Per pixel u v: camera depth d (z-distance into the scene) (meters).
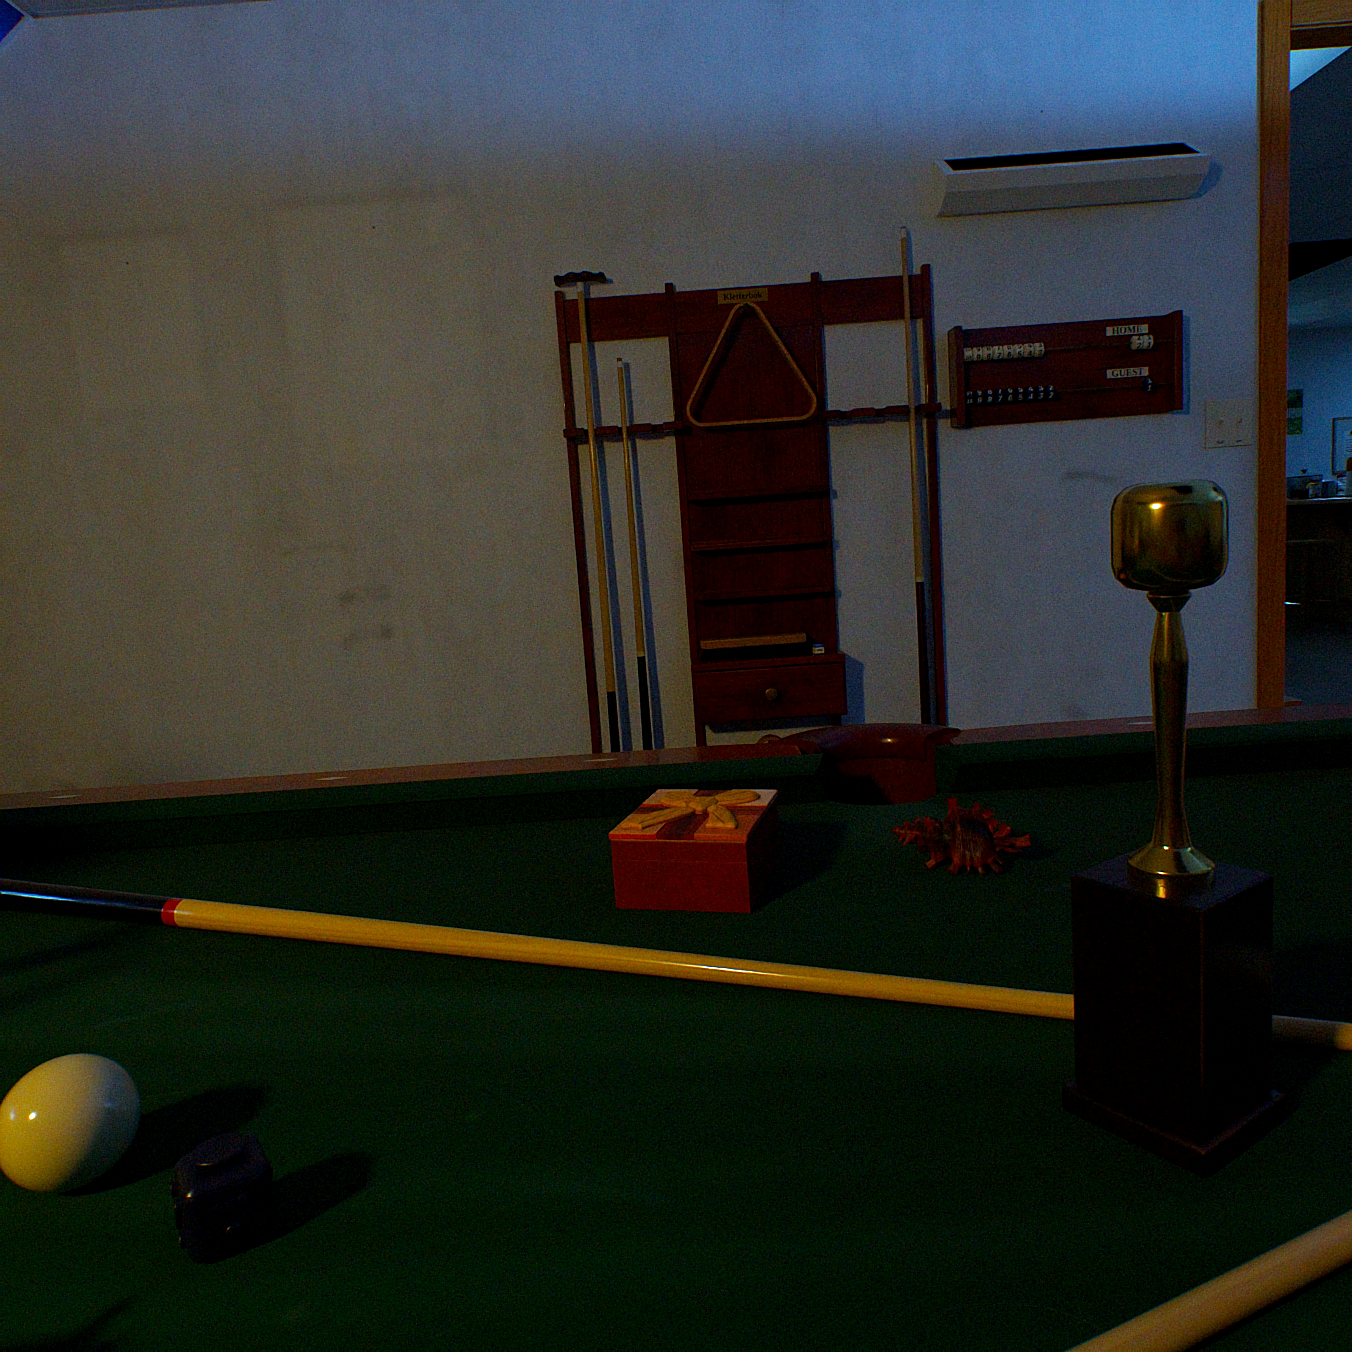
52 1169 0.428
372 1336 0.355
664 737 2.605
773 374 2.473
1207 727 1.004
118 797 1.039
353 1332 0.357
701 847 0.720
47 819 0.969
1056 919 0.670
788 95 2.399
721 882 0.720
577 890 0.789
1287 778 0.959
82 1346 0.360
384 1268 0.388
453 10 2.374
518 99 2.400
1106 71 2.392
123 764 2.614
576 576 2.550
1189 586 0.402
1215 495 0.396
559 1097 0.498
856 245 2.444
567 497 2.524
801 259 2.449
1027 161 2.346
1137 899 0.417
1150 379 2.434
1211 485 0.398
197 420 2.498
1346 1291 0.345
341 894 0.819
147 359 2.479
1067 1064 0.496
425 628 2.567
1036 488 2.522
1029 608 2.561
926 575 2.550
